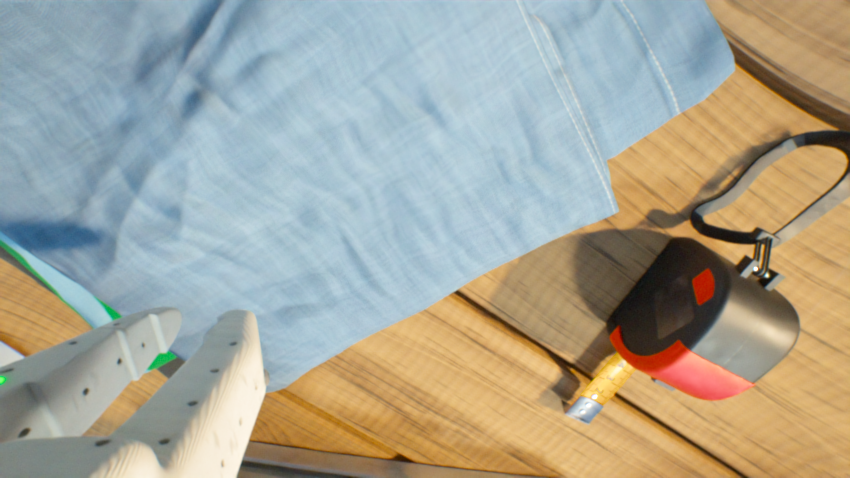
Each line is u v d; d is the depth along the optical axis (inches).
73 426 3.44
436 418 10.88
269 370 9.47
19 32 6.83
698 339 6.79
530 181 7.55
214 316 8.82
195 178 7.18
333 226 7.97
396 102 6.78
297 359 9.43
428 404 10.73
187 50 6.81
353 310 8.85
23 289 10.45
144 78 7.11
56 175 7.47
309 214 7.79
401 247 8.07
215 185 7.26
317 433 11.42
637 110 7.27
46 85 7.20
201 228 7.64
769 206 8.21
